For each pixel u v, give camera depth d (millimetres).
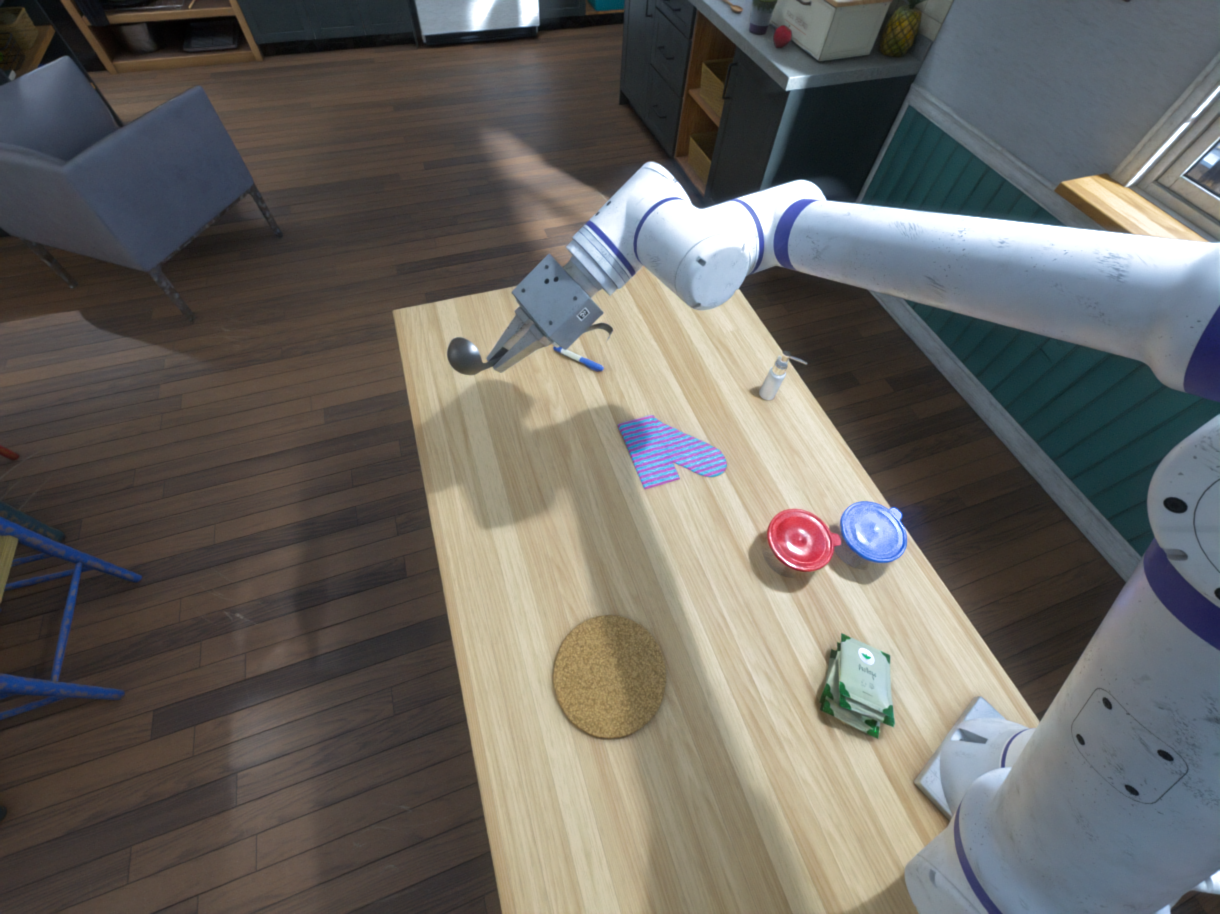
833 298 2701
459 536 1001
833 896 738
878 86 2186
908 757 836
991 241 451
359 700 1596
